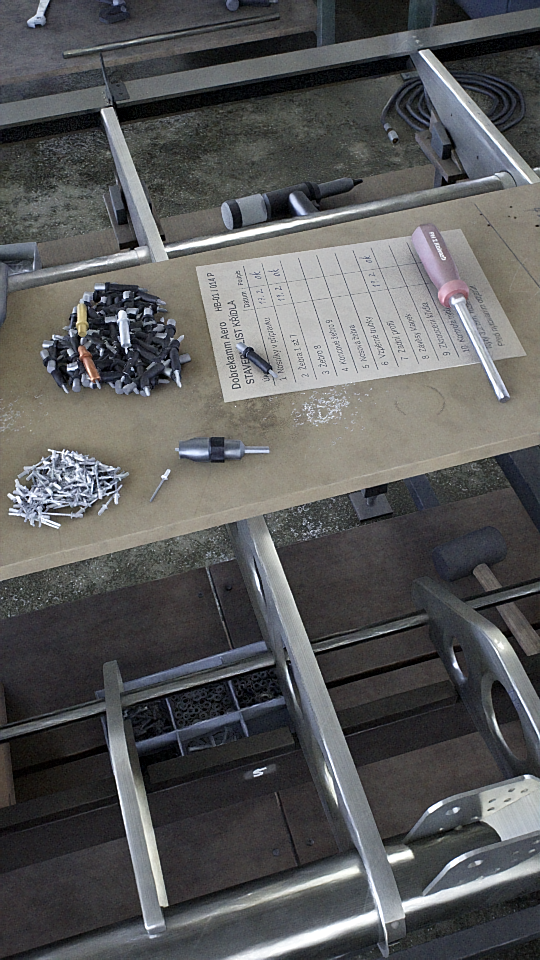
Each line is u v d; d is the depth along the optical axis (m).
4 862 0.860
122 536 0.819
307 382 0.926
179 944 0.644
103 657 1.396
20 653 1.406
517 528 1.515
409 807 1.237
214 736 1.306
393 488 2.000
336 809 0.764
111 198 1.286
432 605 0.899
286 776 0.896
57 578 1.888
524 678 0.741
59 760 1.305
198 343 0.970
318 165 2.782
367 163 2.779
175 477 0.857
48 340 0.982
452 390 0.913
